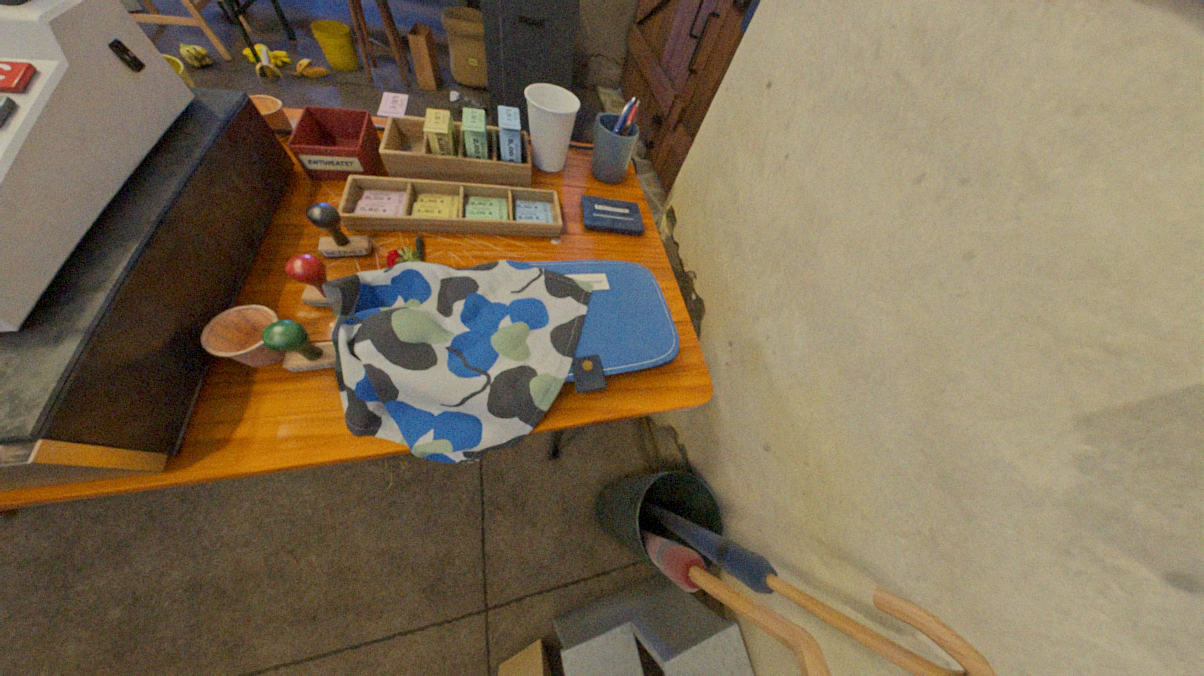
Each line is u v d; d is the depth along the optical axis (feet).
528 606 2.688
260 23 5.694
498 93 4.880
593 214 1.596
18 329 0.534
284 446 0.841
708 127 2.125
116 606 1.981
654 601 2.505
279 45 5.496
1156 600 0.611
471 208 1.392
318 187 1.284
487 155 1.464
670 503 2.777
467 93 6.268
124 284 0.653
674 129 5.406
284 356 0.940
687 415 2.670
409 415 0.899
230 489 2.492
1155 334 0.609
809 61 1.346
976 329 0.910
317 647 2.209
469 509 2.919
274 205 1.156
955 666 0.986
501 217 1.415
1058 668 0.758
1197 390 0.561
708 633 1.869
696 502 2.348
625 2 6.369
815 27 1.298
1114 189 0.642
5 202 0.513
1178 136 0.552
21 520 2.006
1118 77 0.611
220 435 0.810
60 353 0.550
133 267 0.674
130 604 2.009
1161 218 0.587
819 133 1.341
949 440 0.991
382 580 2.505
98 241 0.664
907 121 1.024
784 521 1.710
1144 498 0.631
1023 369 0.819
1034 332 0.793
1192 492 0.570
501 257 1.365
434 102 5.826
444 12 5.436
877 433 1.213
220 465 0.780
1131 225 0.626
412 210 1.338
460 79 6.194
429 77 5.794
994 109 0.817
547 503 3.123
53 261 0.588
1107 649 0.678
